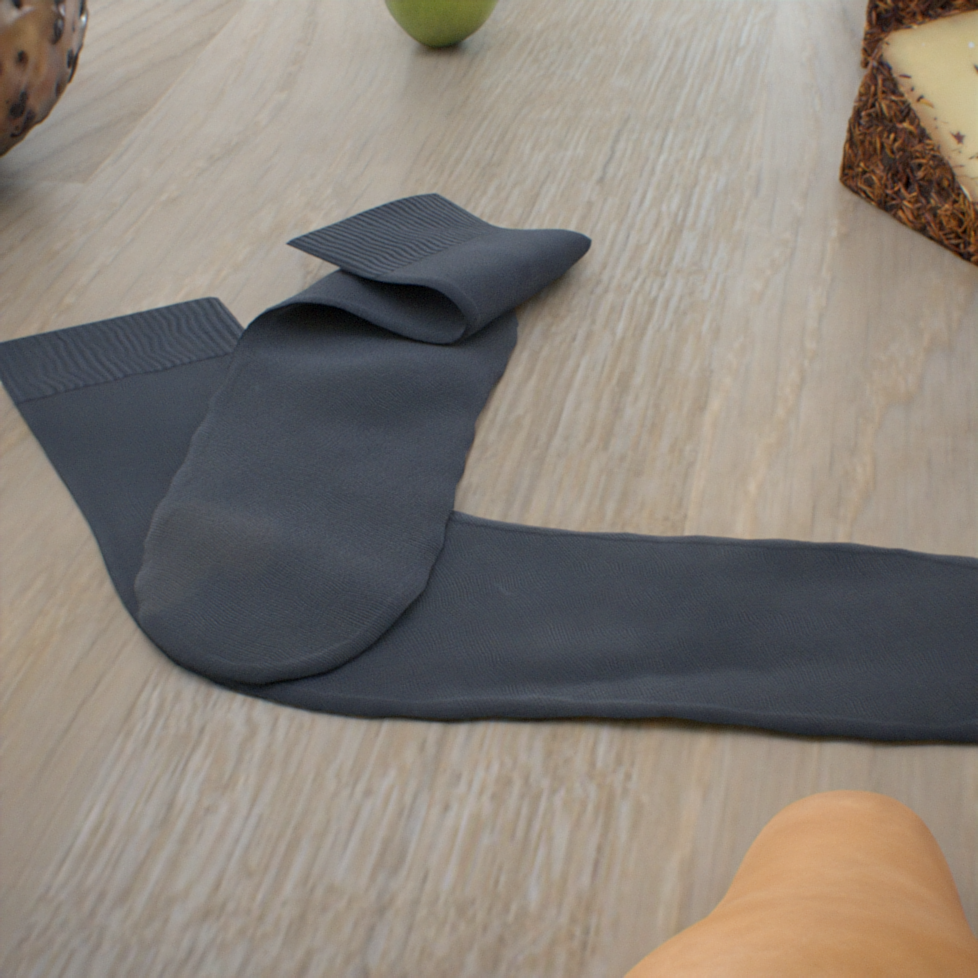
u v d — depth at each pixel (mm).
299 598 374
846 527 402
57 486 419
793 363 461
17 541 401
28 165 568
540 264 482
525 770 339
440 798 333
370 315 468
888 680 355
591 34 657
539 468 423
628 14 674
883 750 342
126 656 368
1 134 527
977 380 453
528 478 420
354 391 440
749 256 511
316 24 670
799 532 401
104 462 423
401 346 464
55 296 496
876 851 263
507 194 546
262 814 330
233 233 527
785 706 349
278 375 447
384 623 368
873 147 530
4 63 514
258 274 505
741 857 320
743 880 265
